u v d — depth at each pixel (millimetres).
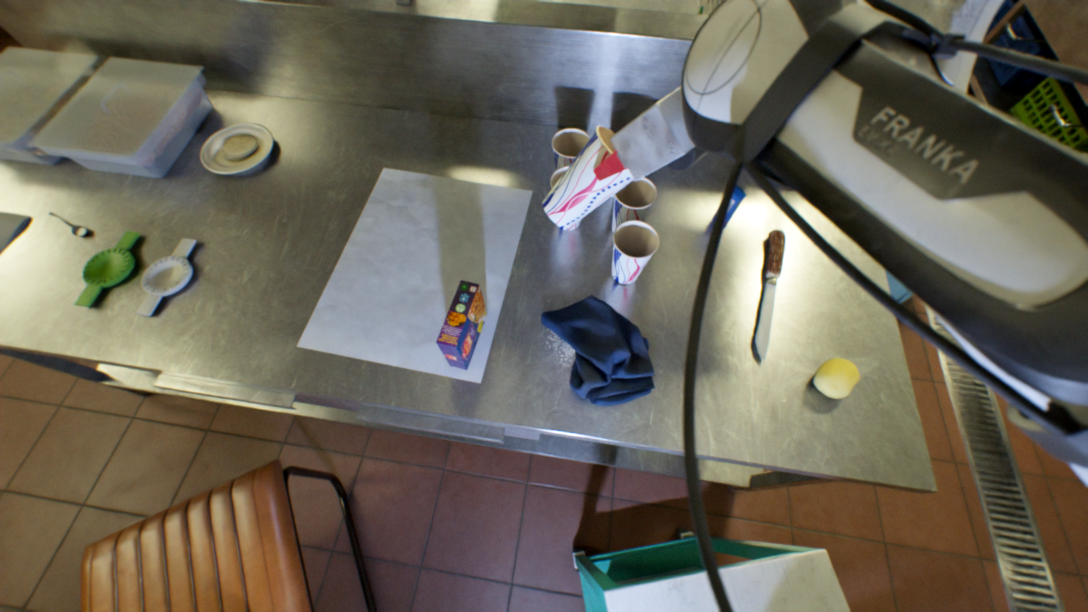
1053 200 135
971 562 1387
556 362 858
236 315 907
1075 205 132
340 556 1398
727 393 829
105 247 985
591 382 803
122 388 1537
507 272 952
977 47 211
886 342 876
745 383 838
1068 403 142
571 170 593
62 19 1098
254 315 906
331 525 1438
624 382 834
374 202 1042
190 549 994
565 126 1156
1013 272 142
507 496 1477
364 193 1055
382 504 1467
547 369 852
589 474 1508
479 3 969
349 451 1545
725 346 873
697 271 953
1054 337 135
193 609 942
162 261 948
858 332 886
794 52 201
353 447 1551
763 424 803
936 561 1388
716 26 233
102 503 1470
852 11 189
